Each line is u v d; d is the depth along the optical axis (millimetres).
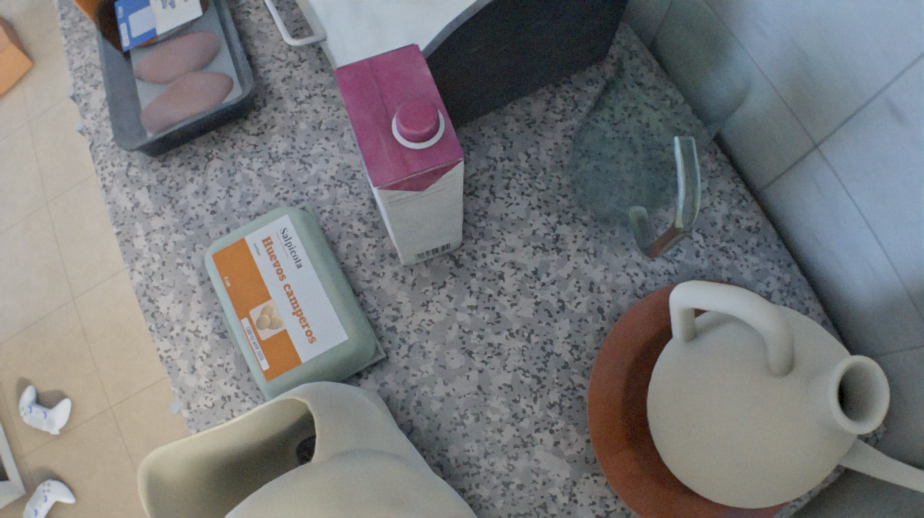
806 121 444
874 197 409
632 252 527
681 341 377
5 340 1405
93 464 1324
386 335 509
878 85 355
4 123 1584
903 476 283
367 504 261
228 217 538
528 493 474
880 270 436
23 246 1476
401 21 438
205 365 502
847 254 469
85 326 1417
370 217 537
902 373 456
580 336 508
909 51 315
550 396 495
